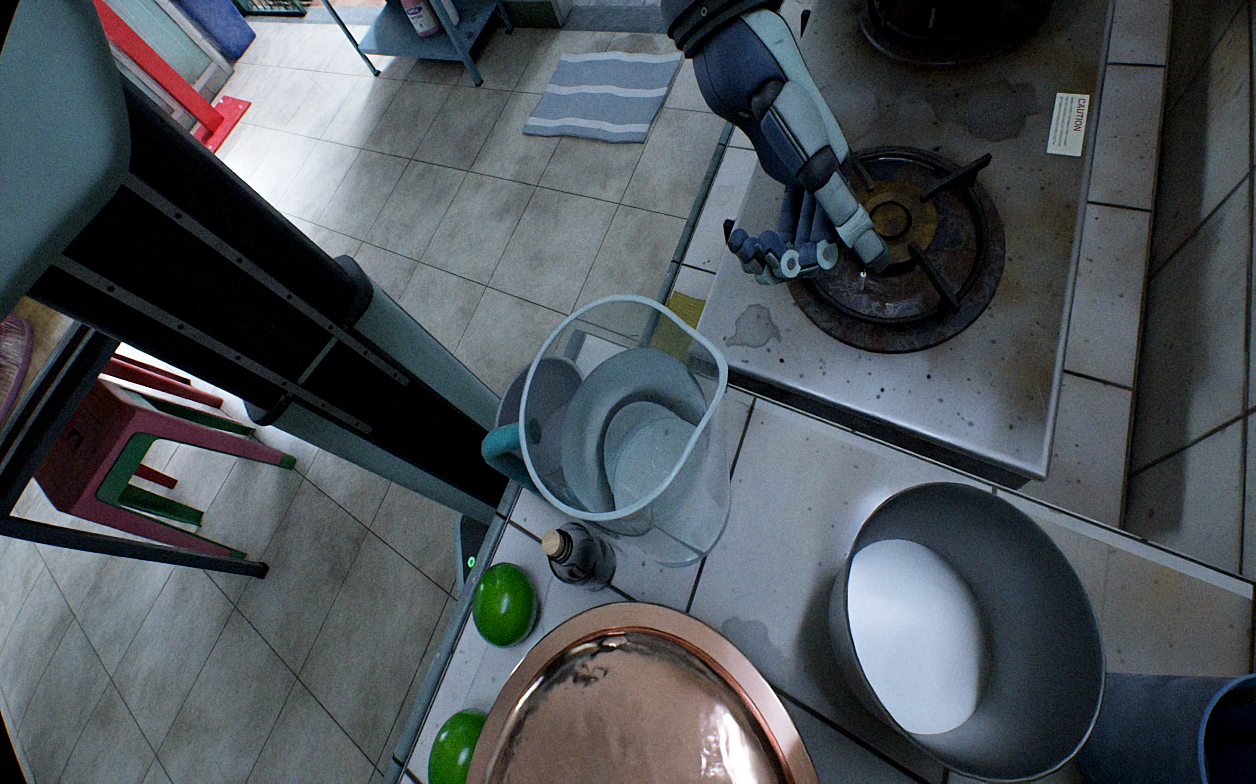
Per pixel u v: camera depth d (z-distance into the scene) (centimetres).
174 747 146.9
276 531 165.6
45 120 25.9
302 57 298.6
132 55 257.0
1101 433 49.6
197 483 186.7
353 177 230.9
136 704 157.2
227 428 180.4
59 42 25.8
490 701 42.2
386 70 259.4
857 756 33.5
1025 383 44.3
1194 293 45.0
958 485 25.6
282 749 135.9
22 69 24.5
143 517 139.7
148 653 163.4
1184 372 43.6
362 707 133.3
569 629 34.2
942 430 45.1
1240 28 47.6
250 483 177.8
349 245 212.0
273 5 346.0
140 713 155.4
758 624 38.3
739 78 23.2
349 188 228.6
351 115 253.3
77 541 116.8
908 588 35.8
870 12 66.1
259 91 299.9
